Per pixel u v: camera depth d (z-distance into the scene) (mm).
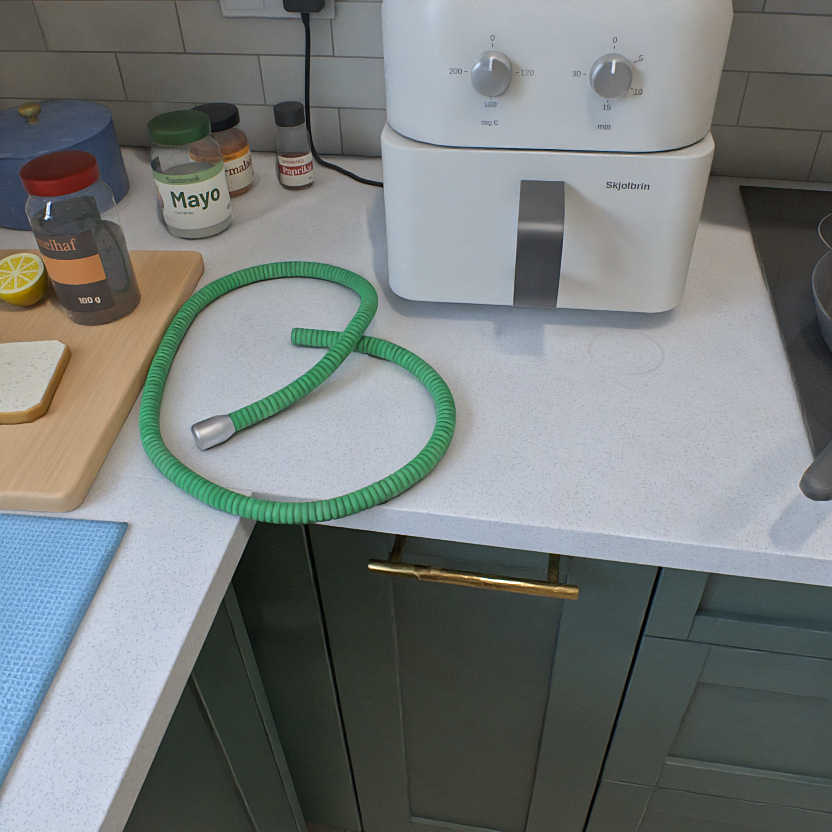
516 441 641
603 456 625
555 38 582
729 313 769
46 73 1070
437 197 679
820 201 928
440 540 668
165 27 1000
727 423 650
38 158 690
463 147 652
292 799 964
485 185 666
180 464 610
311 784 1053
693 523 571
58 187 658
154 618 522
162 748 602
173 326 749
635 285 710
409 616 764
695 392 681
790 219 896
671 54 580
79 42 1033
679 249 686
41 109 976
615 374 702
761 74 910
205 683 655
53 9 1010
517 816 1021
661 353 724
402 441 645
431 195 678
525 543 589
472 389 692
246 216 948
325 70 1001
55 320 756
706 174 649
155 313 760
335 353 689
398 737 917
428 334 755
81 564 553
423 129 648
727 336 741
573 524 574
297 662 845
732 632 679
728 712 775
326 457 633
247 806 795
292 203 970
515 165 651
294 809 978
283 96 1033
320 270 823
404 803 1038
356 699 875
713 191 966
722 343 733
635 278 705
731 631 678
